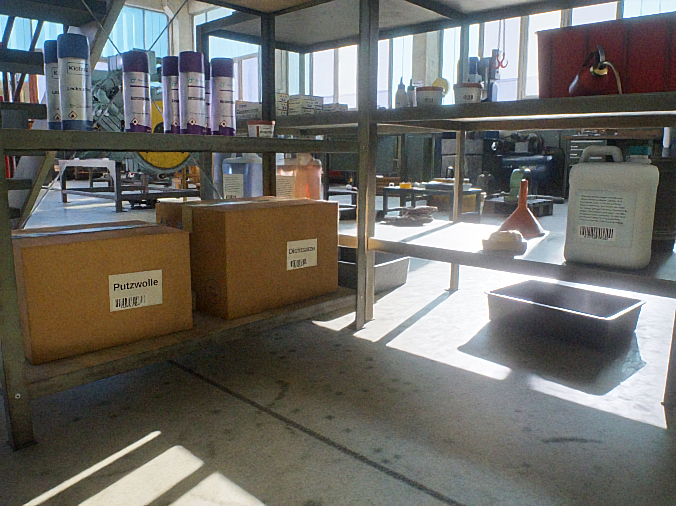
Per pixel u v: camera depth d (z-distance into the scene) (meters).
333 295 1.591
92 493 0.821
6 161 3.569
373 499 0.820
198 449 0.957
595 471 0.892
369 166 1.642
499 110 1.331
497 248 1.456
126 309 1.146
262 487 0.848
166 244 1.193
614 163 1.209
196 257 1.393
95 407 1.110
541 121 1.838
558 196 7.855
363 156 1.561
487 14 1.922
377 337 1.577
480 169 7.362
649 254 1.231
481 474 0.887
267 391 1.204
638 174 1.163
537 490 0.841
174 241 1.206
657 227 1.452
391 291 2.125
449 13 1.879
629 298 1.662
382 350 1.470
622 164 1.194
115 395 1.169
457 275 2.139
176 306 1.230
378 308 1.882
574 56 1.425
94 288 1.092
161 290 1.196
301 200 1.628
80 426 1.029
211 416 1.082
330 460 0.928
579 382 1.259
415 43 9.006
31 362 1.032
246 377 1.279
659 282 1.128
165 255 1.195
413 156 9.322
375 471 0.896
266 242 1.395
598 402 1.152
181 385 1.228
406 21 2.076
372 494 0.833
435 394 1.195
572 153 7.232
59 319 1.051
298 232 1.479
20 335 0.922
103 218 4.546
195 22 14.058
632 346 1.504
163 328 1.215
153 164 5.302
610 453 0.947
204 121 1.323
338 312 1.829
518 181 4.973
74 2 2.107
